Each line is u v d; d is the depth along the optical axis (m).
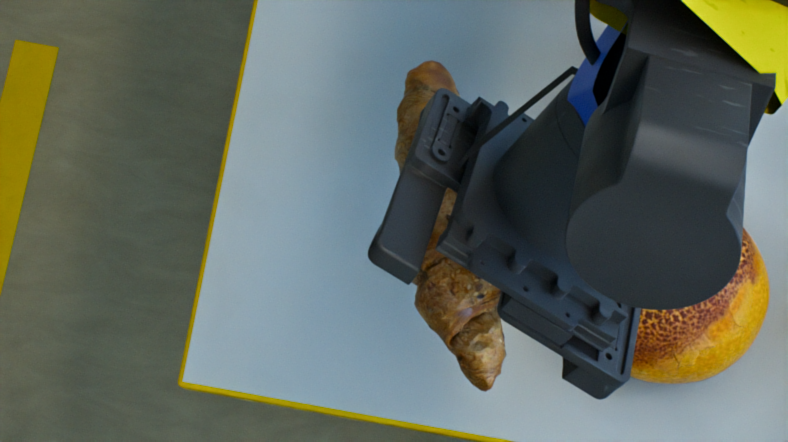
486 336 0.681
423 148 0.612
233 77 1.634
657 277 0.488
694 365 0.784
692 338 0.774
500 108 0.622
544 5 0.874
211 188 1.610
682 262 0.481
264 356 0.834
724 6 0.483
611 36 0.537
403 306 0.839
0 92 1.631
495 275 0.567
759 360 0.833
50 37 1.643
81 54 1.639
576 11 0.520
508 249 0.575
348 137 0.858
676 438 0.825
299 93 0.864
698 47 0.490
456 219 0.574
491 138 0.607
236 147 0.857
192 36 1.643
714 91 0.476
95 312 1.583
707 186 0.458
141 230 1.601
